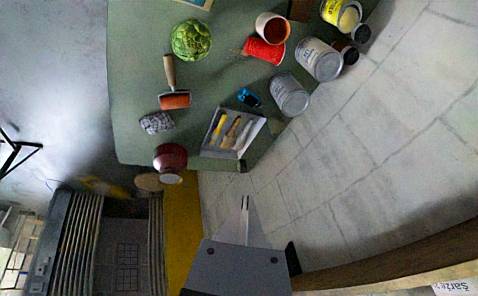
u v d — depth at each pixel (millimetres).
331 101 615
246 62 532
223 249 121
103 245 2891
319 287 319
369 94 473
